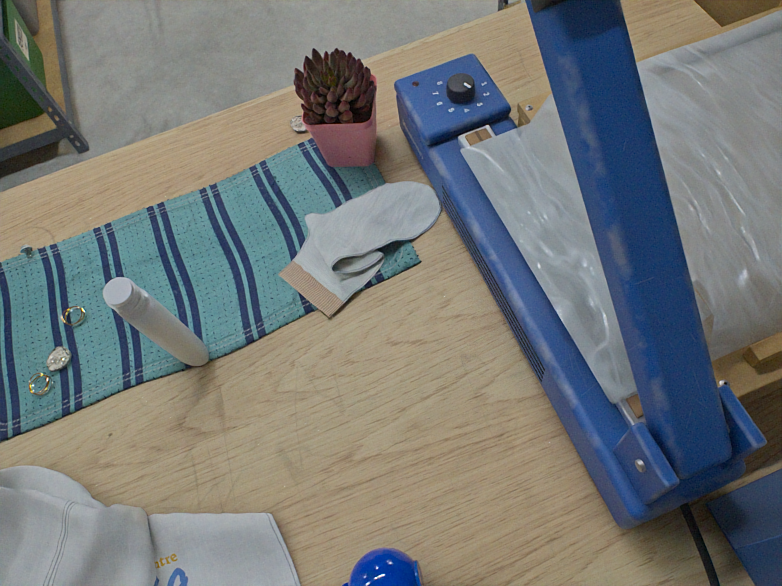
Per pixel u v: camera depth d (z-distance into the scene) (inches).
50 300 24.11
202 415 21.21
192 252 24.46
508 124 22.71
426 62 28.29
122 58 86.16
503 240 20.34
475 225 20.79
